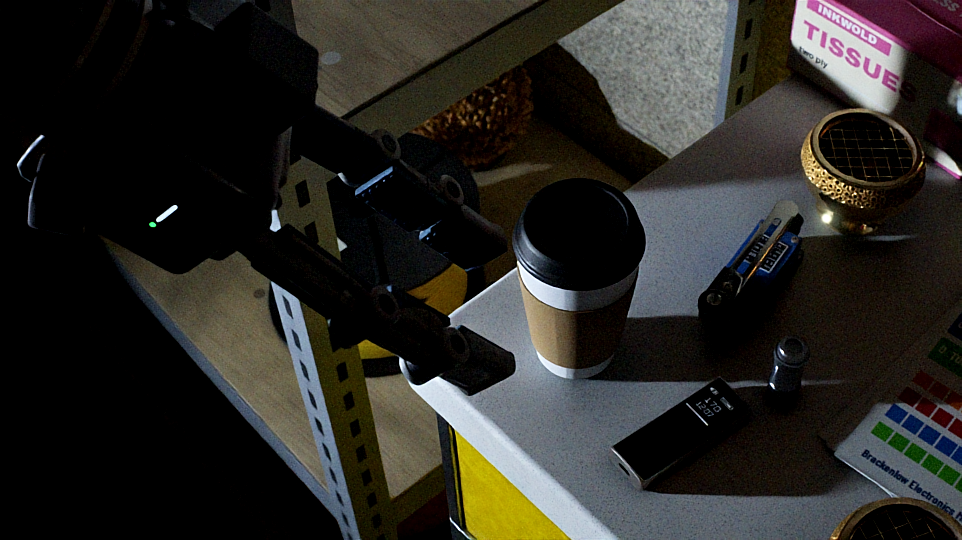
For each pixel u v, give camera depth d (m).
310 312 0.841
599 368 0.672
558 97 1.388
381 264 1.111
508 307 0.714
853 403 0.657
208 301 1.249
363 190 0.531
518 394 0.675
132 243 0.432
